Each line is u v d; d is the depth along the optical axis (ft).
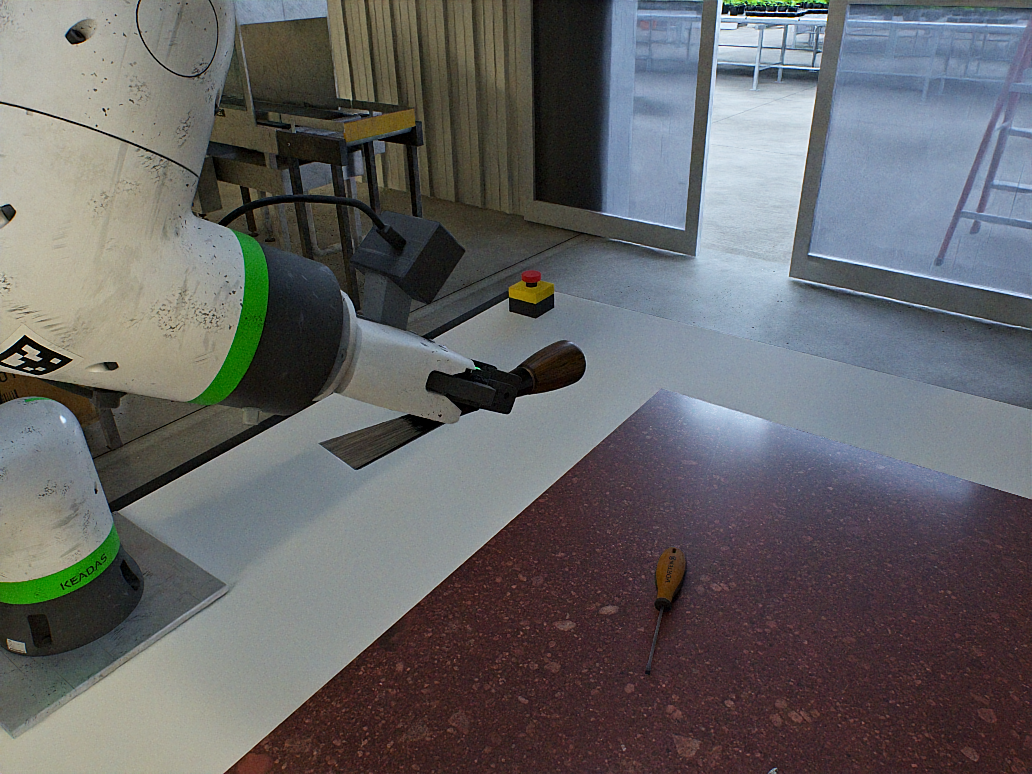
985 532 3.194
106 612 2.780
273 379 1.459
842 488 3.478
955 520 3.265
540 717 2.475
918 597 2.886
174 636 2.816
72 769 2.355
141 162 1.204
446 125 16.395
